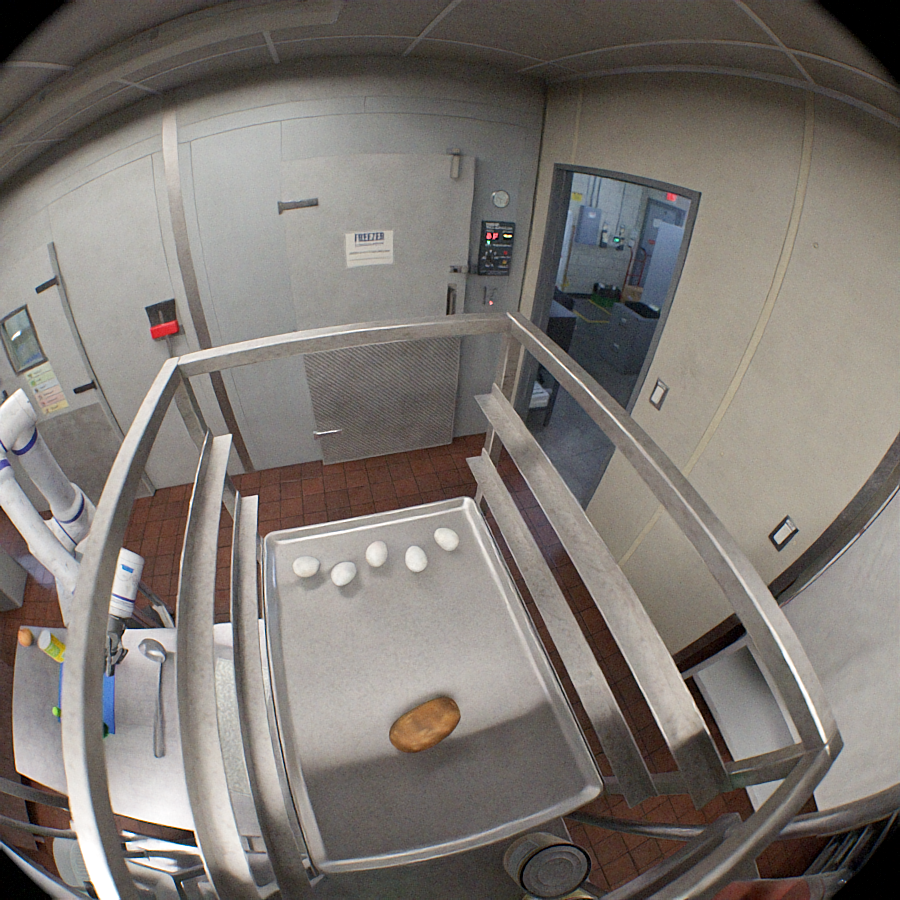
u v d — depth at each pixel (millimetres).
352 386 2264
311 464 2650
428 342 2213
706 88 565
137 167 988
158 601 1552
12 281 876
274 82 982
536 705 511
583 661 439
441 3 517
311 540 732
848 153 249
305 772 404
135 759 522
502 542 2251
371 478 2585
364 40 816
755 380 891
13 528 1755
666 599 1420
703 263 964
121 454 272
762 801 713
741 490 1009
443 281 1964
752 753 957
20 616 1261
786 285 681
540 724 486
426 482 2585
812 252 548
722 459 1082
